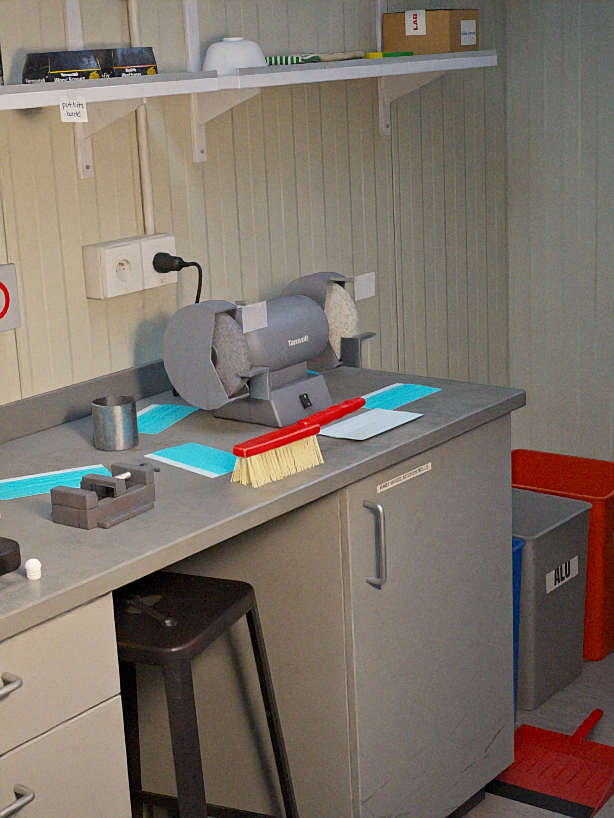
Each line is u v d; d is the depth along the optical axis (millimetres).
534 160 3474
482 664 2584
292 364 2398
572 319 3510
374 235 3120
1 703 1683
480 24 3347
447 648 2479
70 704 1773
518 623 3026
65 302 2437
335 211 2999
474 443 2463
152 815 2784
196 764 2036
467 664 2541
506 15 3430
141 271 2502
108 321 2522
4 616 1631
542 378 3604
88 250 2439
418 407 2438
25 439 2360
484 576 2549
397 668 2359
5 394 2359
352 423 2342
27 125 2324
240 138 2736
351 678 2270
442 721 2497
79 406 2468
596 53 3307
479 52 2958
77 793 1803
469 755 2588
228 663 2443
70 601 1709
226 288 2759
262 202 2810
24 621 1655
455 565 2464
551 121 3421
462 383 2587
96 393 2495
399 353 3255
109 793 1849
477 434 2467
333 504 2206
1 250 2314
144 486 1987
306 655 2320
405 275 3234
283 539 2291
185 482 2087
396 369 3254
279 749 2284
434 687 2461
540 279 3541
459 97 3316
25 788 1708
